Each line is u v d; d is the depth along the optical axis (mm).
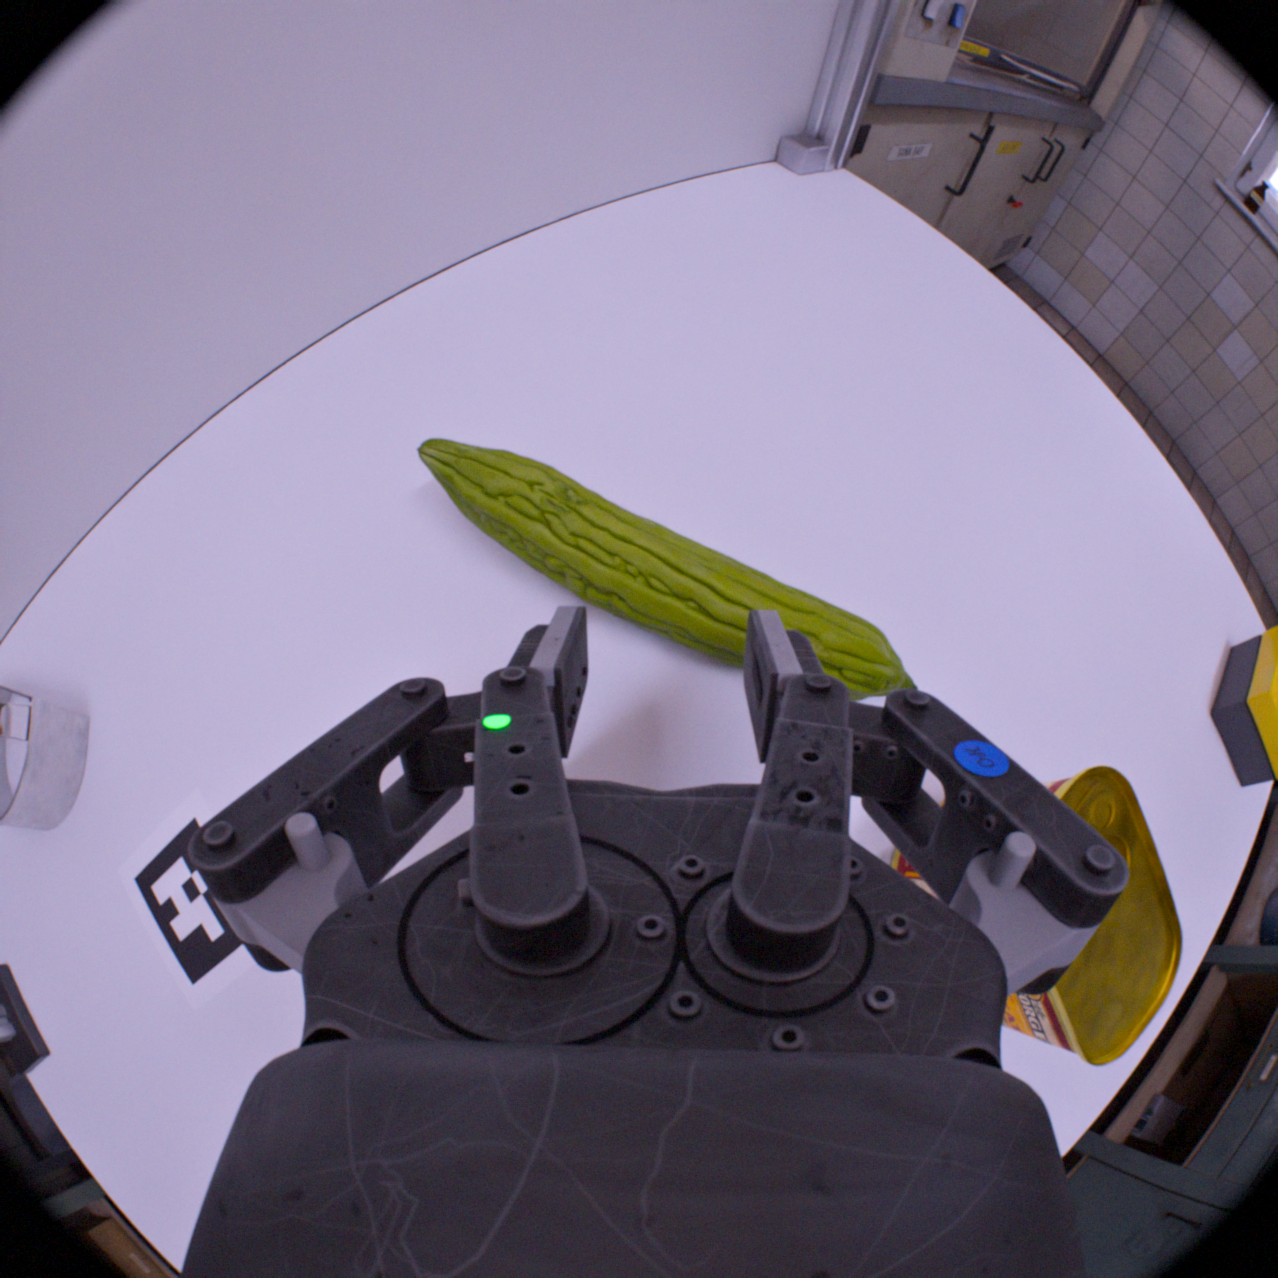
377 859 89
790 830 62
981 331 292
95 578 209
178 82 81
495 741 82
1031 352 293
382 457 235
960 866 81
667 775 203
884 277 298
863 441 253
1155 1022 169
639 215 299
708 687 214
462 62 160
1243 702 197
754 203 313
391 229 229
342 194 191
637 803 79
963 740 89
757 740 128
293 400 244
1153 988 108
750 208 311
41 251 90
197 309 184
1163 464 280
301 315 235
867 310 285
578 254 283
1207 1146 340
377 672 207
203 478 229
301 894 66
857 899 62
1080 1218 469
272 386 247
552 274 276
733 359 263
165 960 161
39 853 162
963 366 278
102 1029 140
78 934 154
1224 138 475
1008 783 77
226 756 192
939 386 270
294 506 226
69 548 210
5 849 157
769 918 50
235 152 132
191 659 202
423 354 254
